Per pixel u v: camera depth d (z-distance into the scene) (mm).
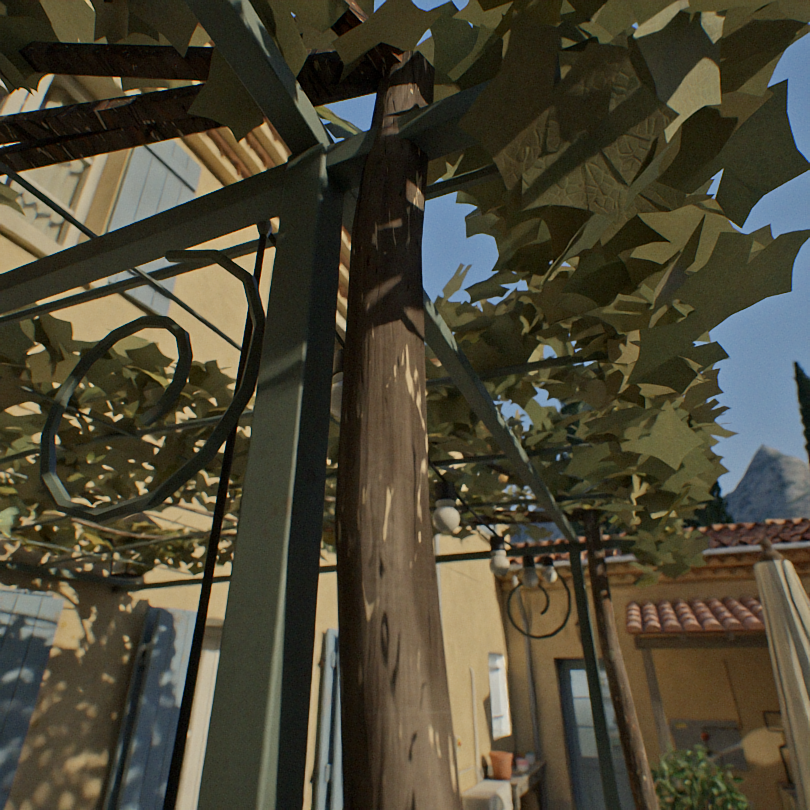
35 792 2239
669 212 470
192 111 488
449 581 6210
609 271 580
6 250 2524
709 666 7035
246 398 404
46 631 2229
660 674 7200
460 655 6100
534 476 1288
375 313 355
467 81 458
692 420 940
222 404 1178
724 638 5868
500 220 690
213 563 376
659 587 7615
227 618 308
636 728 1614
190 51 502
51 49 504
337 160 460
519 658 7936
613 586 7845
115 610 2696
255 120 537
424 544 299
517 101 289
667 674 7171
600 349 809
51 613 2259
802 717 2255
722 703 6835
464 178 560
